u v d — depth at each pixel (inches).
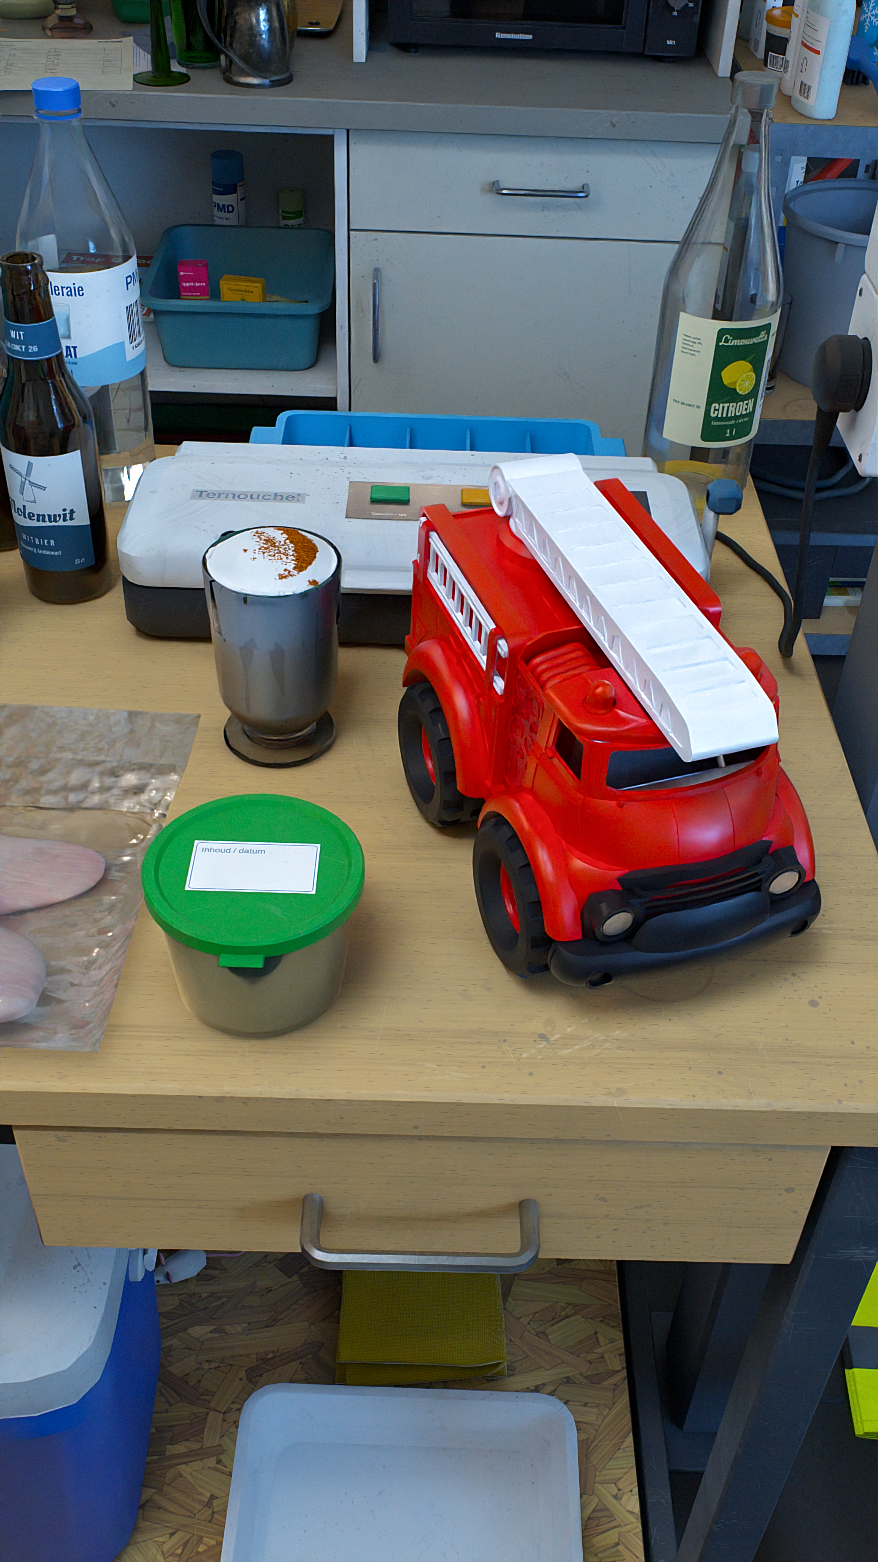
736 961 29.23
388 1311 54.53
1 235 92.08
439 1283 55.47
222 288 92.48
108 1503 45.19
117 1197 28.67
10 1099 26.41
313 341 90.02
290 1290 55.90
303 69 81.46
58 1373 38.67
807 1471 56.72
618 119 77.47
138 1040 27.10
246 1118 26.75
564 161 80.42
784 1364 33.24
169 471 37.87
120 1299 41.99
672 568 29.07
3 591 38.81
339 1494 49.89
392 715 35.18
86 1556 46.51
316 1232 27.93
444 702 29.65
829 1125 26.80
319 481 37.74
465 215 82.35
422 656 30.59
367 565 35.44
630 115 77.33
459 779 29.75
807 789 33.56
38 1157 27.82
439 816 30.87
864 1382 59.35
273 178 102.84
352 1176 28.18
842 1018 28.15
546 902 26.29
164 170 102.52
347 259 84.05
